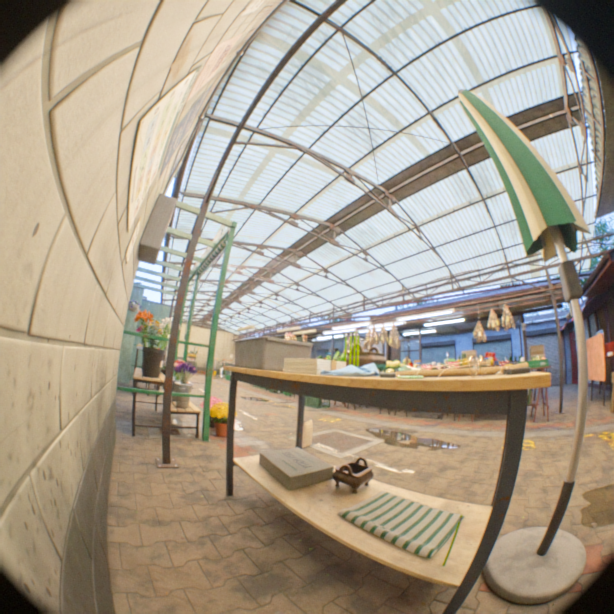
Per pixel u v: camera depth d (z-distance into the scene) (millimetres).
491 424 2335
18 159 56
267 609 298
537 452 1080
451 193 2610
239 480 1245
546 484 617
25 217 105
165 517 679
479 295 4987
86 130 143
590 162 807
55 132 87
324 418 3561
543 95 630
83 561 133
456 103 1273
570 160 1058
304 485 872
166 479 1036
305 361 762
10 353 116
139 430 1734
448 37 571
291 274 6137
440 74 984
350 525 569
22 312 141
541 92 608
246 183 2593
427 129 1732
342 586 412
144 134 370
